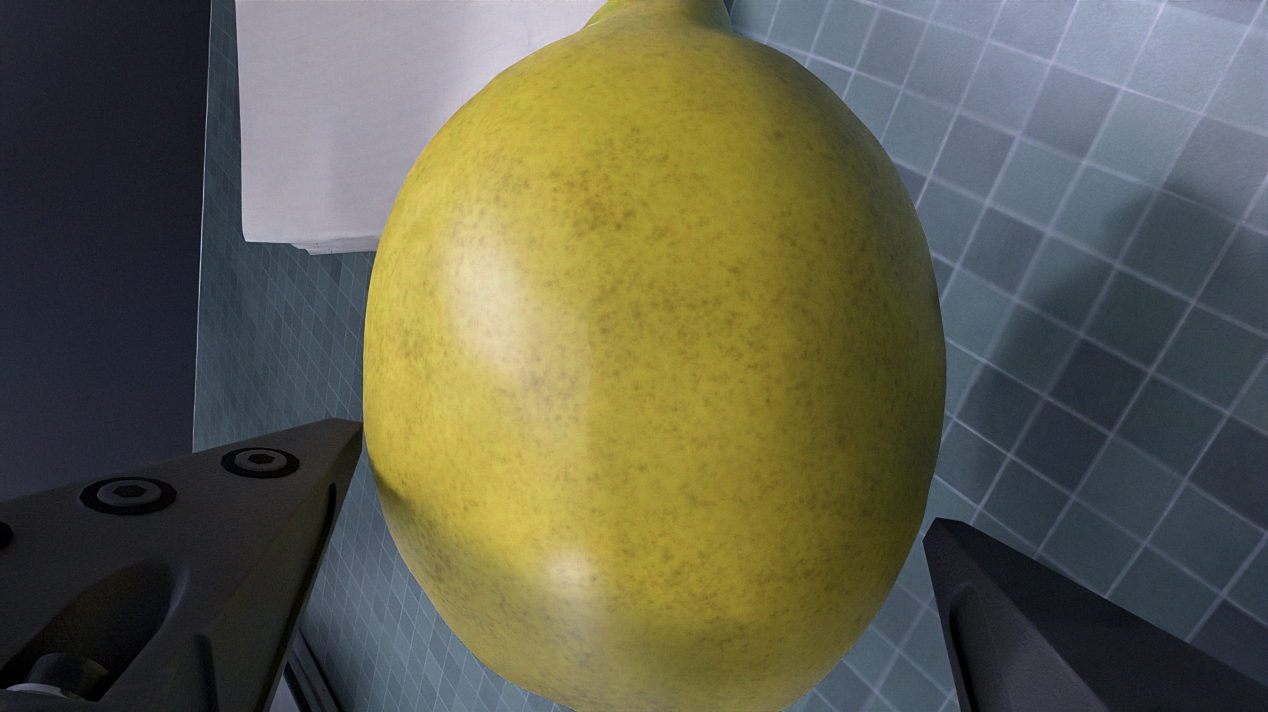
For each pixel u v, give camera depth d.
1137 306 0.156
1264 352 0.142
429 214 0.099
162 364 0.657
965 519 0.186
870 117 0.194
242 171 0.429
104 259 0.595
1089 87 0.159
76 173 0.558
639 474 0.087
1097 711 0.085
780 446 0.087
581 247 0.087
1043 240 0.168
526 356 0.087
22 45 0.508
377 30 0.343
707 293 0.086
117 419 0.658
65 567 0.073
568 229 0.087
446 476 0.094
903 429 0.097
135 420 0.667
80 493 0.086
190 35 0.556
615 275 0.086
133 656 0.070
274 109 0.406
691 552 0.088
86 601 0.071
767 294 0.087
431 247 0.096
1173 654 0.097
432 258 0.095
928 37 0.182
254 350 0.557
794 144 0.093
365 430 0.108
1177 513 0.155
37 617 0.067
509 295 0.088
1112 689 0.087
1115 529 0.163
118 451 0.672
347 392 0.445
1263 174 0.140
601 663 0.095
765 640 0.094
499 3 0.267
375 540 0.436
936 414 0.104
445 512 0.096
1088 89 0.159
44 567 0.073
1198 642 0.154
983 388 0.180
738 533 0.088
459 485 0.093
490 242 0.090
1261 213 0.141
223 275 0.593
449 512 0.095
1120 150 0.156
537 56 0.105
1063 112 0.163
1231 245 0.144
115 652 0.070
